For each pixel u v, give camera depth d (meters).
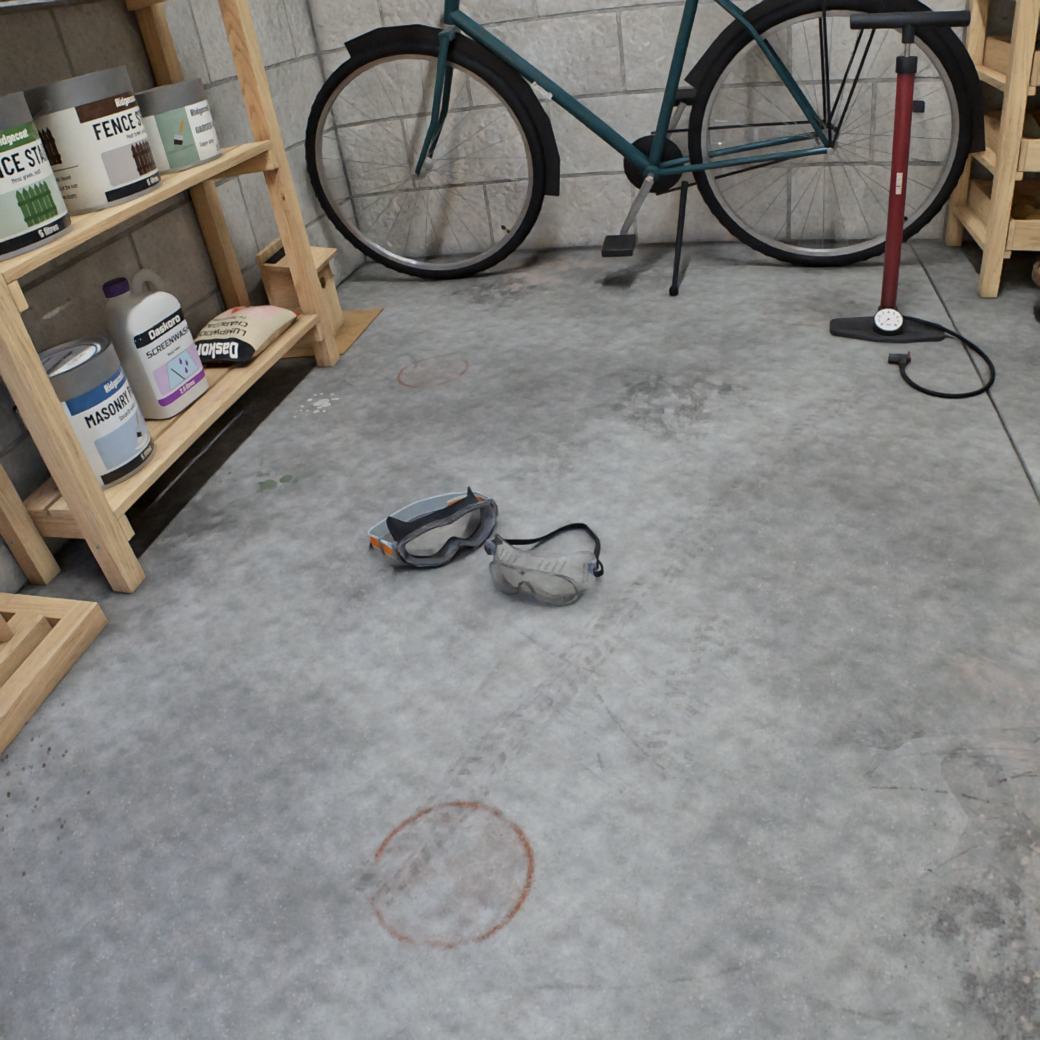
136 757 0.990
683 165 1.991
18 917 0.809
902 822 0.782
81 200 1.234
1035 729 0.841
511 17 2.035
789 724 0.907
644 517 1.265
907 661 0.954
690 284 2.051
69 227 1.135
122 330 1.373
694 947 0.713
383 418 1.659
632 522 1.259
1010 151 1.581
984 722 0.862
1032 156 1.578
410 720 0.991
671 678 0.991
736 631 1.039
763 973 0.682
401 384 1.781
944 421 1.377
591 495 1.333
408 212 2.459
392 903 0.791
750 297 1.935
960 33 1.802
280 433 1.673
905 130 1.440
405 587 1.204
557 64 2.089
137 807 0.924
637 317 1.913
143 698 1.078
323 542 1.327
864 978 0.662
